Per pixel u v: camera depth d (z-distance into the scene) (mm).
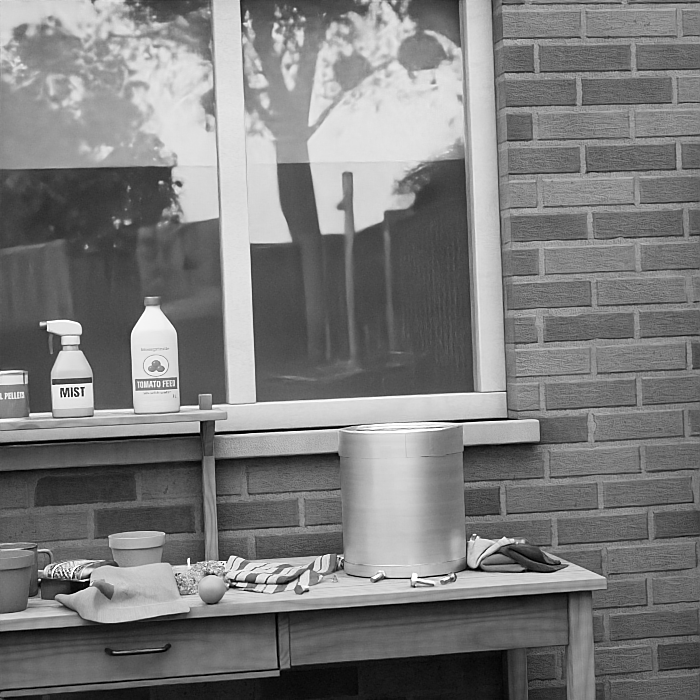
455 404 3760
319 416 3705
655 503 3761
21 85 3694
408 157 3850
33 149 3699
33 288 4988
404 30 3846
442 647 3133
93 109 3722
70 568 3136
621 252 3743
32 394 4989
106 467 3543
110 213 5027
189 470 3575
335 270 5150
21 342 4982
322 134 3814
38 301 4990
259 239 5107
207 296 5080
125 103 3734
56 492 3525
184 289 5067
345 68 3822
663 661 3767
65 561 3197
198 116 3763
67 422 3366
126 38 3734
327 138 3816
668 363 3765
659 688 3765
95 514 3540
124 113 3734
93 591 2966
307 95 3807
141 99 3740
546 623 3169
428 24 3856
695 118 3773
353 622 3103
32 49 3697
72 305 5008
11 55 3689
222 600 3060
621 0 3740
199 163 3764
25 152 3696
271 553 3607
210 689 3585
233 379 3670
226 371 3699
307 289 5134
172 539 3569
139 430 3635
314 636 3090
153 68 3745
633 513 3752
